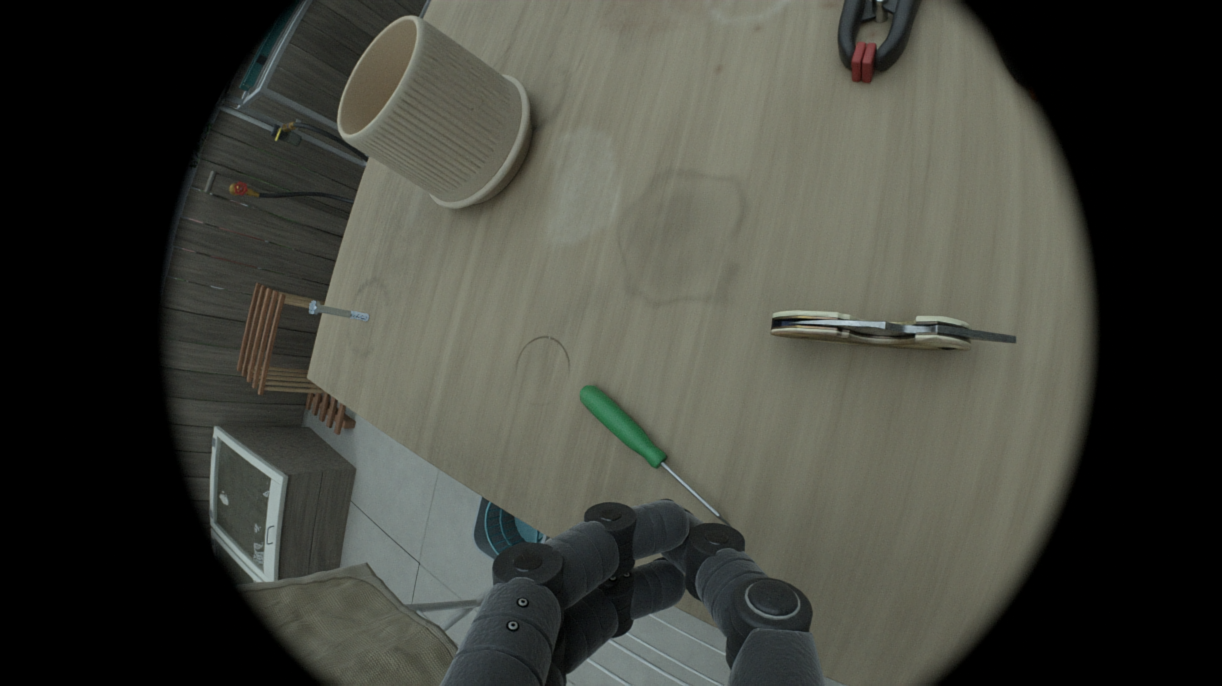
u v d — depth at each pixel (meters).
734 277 0.313
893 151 0.271
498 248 0.441
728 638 0.133
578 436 0.356
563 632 0.134
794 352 0.284
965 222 0.244
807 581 0.255
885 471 0.246
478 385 0.423
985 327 0.231
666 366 0.327
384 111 0.323
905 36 0.259
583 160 0.404
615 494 0.331
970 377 0.231
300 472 1.711
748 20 0.341
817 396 0.272
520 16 0.501
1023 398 0.214
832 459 0.262
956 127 0.252
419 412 0.462
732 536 0.170
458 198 0.438
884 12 0.275
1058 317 0.210
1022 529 0.201
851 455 0.257
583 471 0.348
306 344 2.185
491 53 0.515
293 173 1.943
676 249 0.340
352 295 0.578
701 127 0.347
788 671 0.099
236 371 1.881
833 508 0.256
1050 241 0.216
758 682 0.098
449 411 0.438
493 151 0.403
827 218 0.287
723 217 0.325
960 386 0.233
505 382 0.406
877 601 0.233
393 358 0.502
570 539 0.143
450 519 1.583
